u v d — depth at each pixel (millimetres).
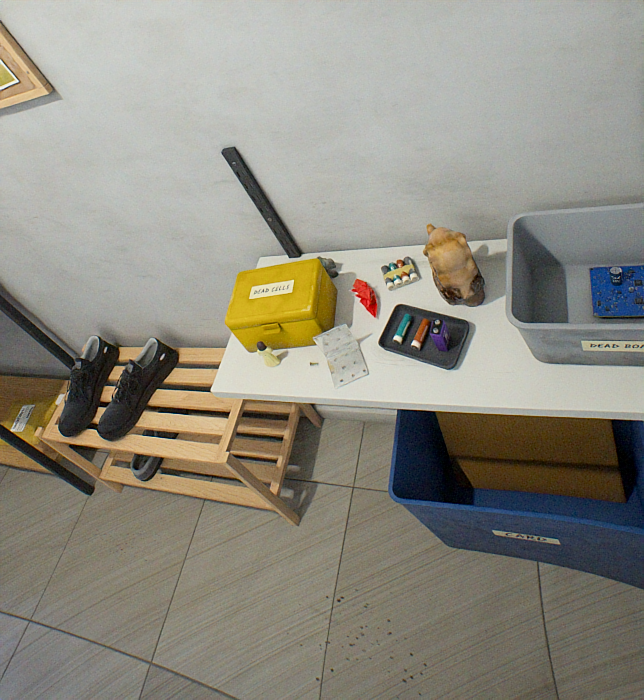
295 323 927
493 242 966
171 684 1318
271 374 959
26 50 961
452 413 1260
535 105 772
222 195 1089
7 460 1801
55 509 1807
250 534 1487
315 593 1317
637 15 653
